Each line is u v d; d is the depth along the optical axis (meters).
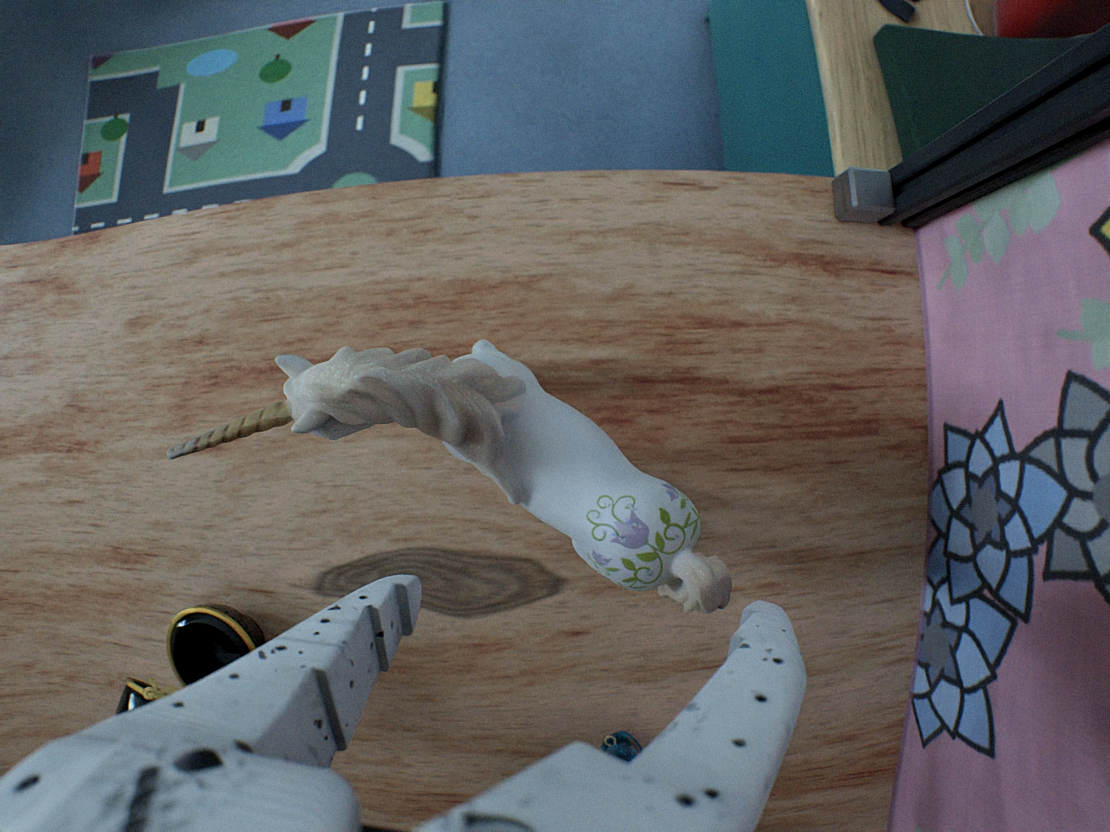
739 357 0.217
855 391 0.218
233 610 0.196
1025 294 0.155
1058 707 0.137
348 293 0.214
